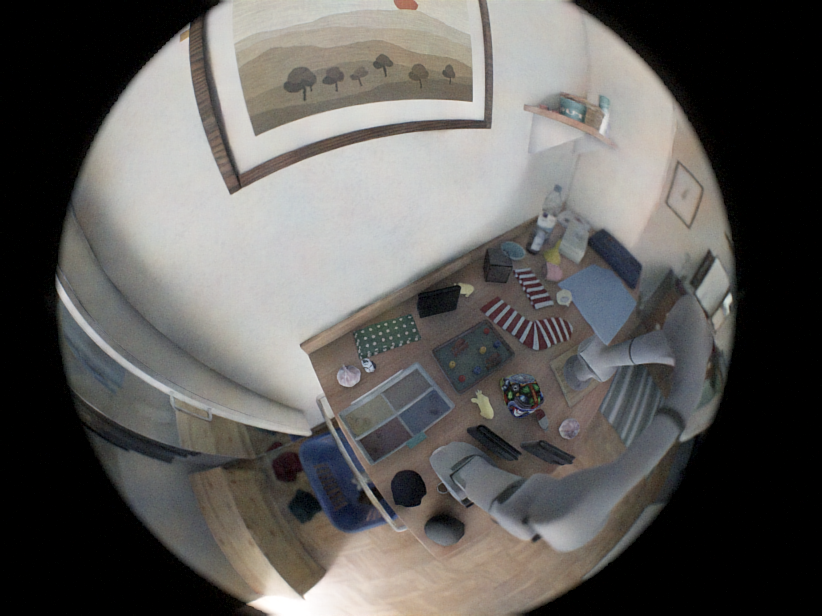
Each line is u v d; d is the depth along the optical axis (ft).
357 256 1.545
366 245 1.523
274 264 1.191
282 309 1.452
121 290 0.475
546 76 0.972
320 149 0.835
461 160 1.416
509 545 1.608
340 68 0.575
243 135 0.589
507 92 1.061
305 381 2.288
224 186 0.719
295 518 2.360
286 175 0.891
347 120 0.813
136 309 0.616
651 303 3.250
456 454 0.966
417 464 1.194
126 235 0.398
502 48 0.686
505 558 1.359
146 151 0.273
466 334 1.793
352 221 1.322
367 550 1.961
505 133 1.399
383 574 1.474
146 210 0.451
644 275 3.729
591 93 1.163
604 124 1.060
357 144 0.978
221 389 1.301
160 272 0.682
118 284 0.442
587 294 1.894
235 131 0.551
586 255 2.322
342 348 1.833
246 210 0.877
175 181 0.509
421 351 1.759
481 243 2.414
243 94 0.441
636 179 1.428
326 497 2.367
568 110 0.907
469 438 1.272
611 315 1.662
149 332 0.699
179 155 0.445
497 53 0.728
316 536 2.112
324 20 0.303
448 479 0.807
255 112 0.544
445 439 1.293
